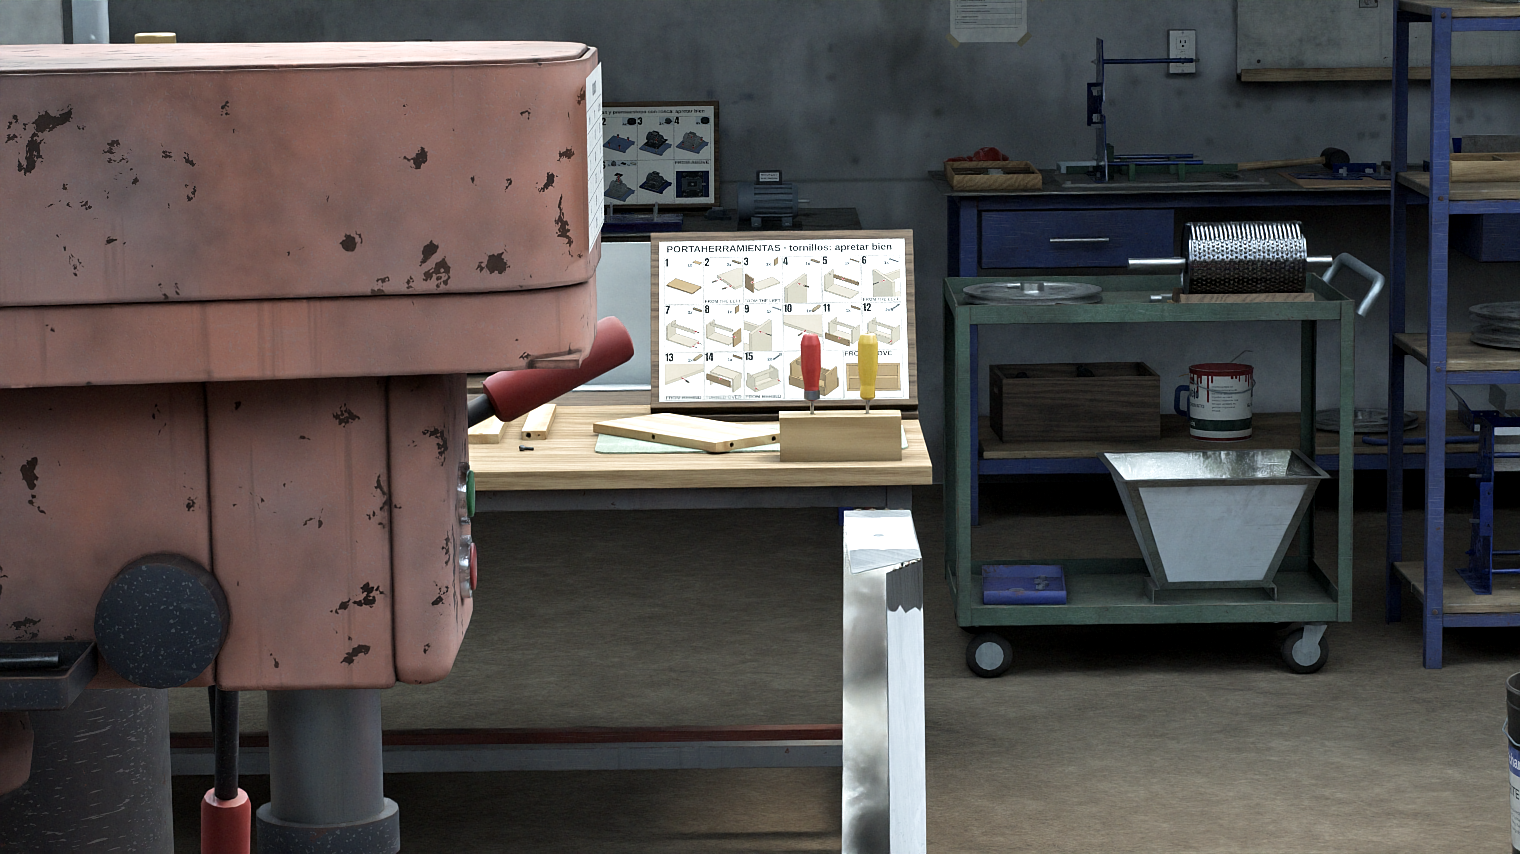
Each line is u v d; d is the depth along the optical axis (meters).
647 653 7.972
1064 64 9.989
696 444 5.763
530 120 1.538
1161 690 7.541
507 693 7.596
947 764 6.935
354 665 1.596
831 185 10.040
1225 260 7.566
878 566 3.714
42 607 1.592
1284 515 7.723
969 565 7.599
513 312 1.548
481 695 7.580
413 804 6.687
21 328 1.517
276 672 1.596
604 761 6.304
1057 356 10.109
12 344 1.517
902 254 6.193
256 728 7.310
